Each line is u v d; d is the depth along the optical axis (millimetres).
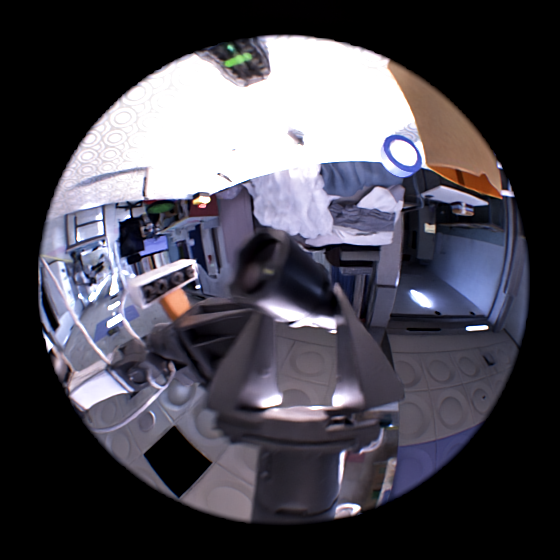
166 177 304
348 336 65
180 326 101
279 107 143
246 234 2111
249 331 76
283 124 202
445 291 2093
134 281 83
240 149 292
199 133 172
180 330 101
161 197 441
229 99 100
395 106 73
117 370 80
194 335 117
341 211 973
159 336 140
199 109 101
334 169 740
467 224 1112
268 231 68
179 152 211
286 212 1032
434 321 1454
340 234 1127
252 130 213
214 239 2553
